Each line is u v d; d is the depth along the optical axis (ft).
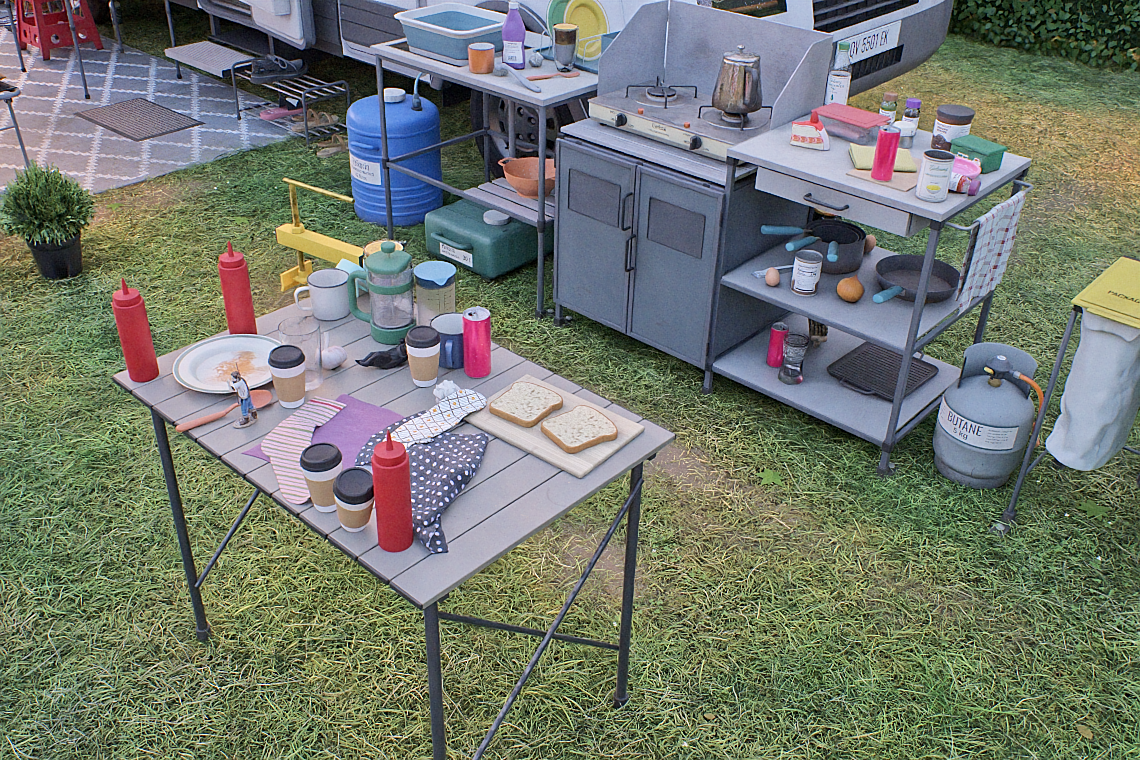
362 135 13.736
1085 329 8.459
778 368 10.733
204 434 6.274
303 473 5.581
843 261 10.298
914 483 9.834
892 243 14.213
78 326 11.740
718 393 11.037
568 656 7.906
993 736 7.411
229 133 17.245
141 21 23.012
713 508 9.458
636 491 6.464
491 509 5.745
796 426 10.495
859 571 8.807
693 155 10.383
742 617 8.328
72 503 9.273
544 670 7.823
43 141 16.747
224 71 17.604
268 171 15.907
